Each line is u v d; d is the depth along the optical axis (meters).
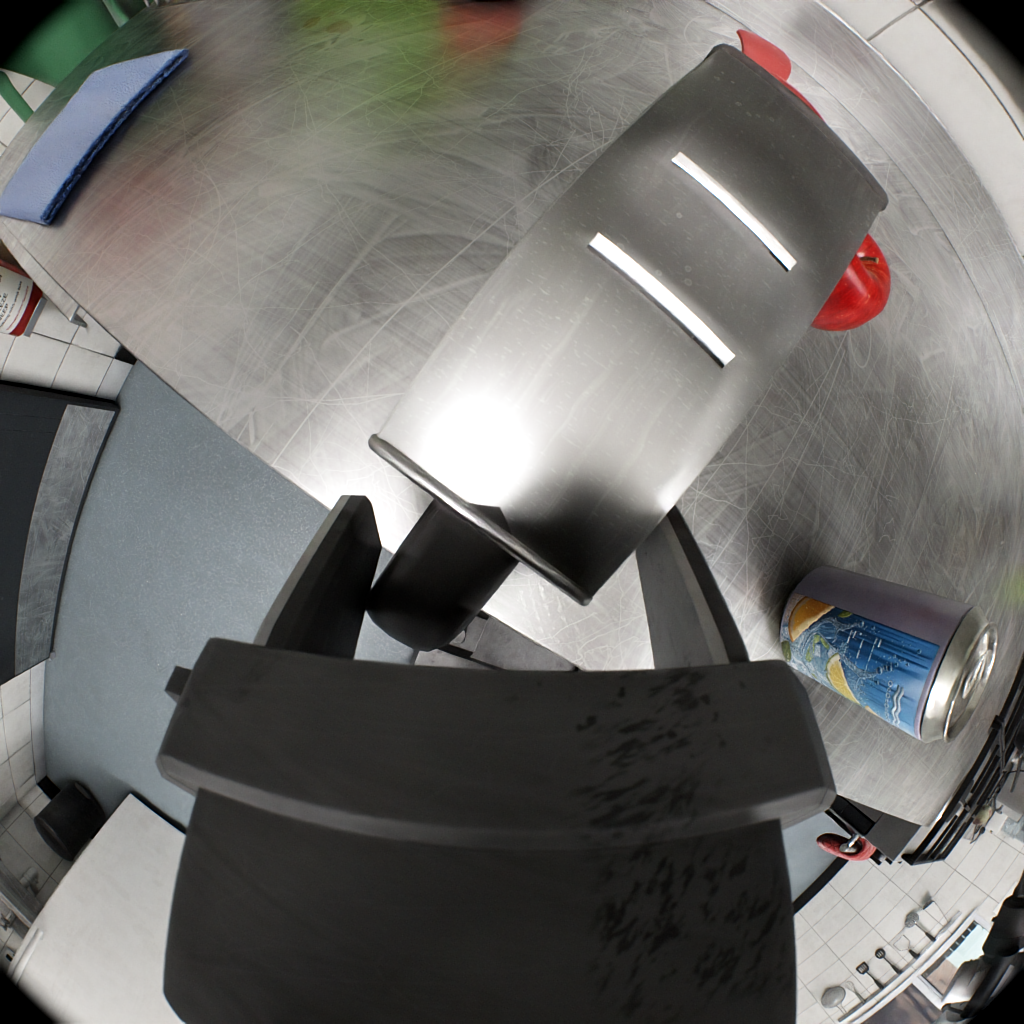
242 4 0.108
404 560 0.097
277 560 1.025
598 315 0.090
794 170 0.083
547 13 0.156
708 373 0.094
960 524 0.252
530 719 0.050
